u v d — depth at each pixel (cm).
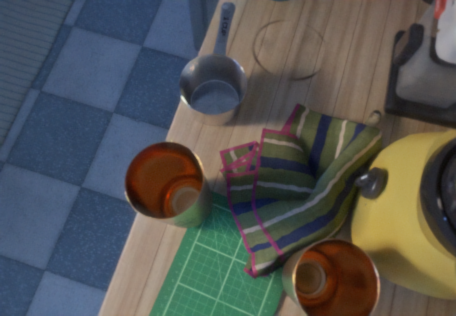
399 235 36.8
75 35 159.0
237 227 47.2
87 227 137.2
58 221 137.7
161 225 47.5
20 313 129.1
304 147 49.5
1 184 141.3
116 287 45.4
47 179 142.0
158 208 45.4
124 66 155.2
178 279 45.4
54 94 151.5
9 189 140.8
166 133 147.3
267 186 47.0
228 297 44.9
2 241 135.6
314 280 45.6
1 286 131.4
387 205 38.8
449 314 44.8
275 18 55.9
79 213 138.5
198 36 134.5
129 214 138.5
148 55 156.6
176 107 150.3
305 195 46.1
